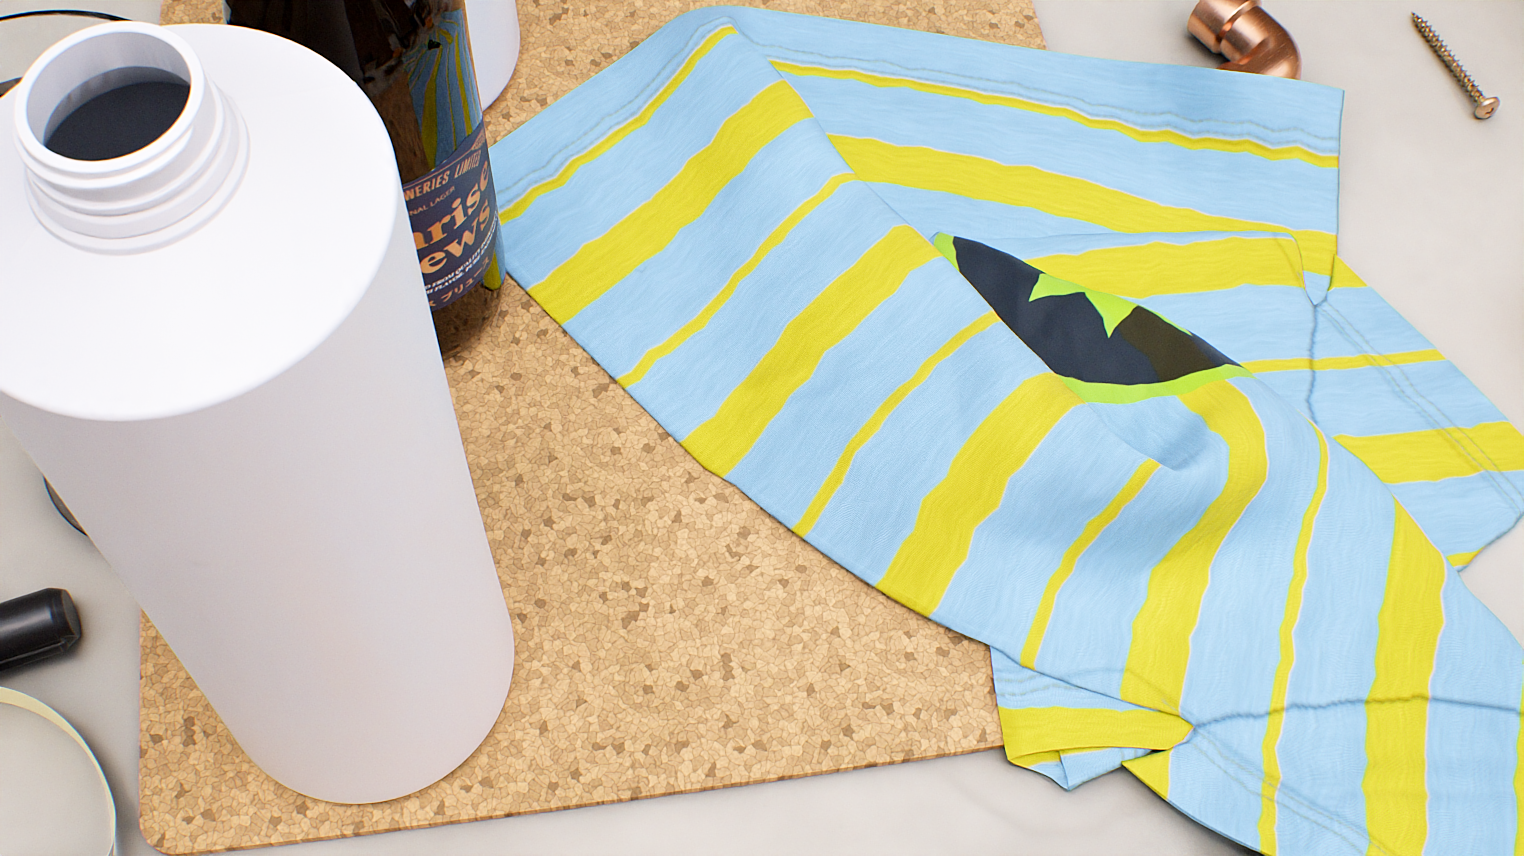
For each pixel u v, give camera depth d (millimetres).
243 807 441
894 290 500
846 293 504
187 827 438
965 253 513
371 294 268
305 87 278
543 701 459
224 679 361
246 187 259
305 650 343
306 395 267
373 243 268
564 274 523
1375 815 439
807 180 526
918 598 472
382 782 424
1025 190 546
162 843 436
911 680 467
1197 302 525
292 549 304
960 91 565
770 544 485
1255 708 462
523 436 498
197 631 335
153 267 253
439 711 407
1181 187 554
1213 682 464
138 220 248
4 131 271
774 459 489
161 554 299
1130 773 461
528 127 550
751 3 583
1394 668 468
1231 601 476
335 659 351
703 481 493
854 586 480
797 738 457
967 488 465
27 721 454
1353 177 564
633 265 526
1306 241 546
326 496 295
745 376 503
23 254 255
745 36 566
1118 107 564
